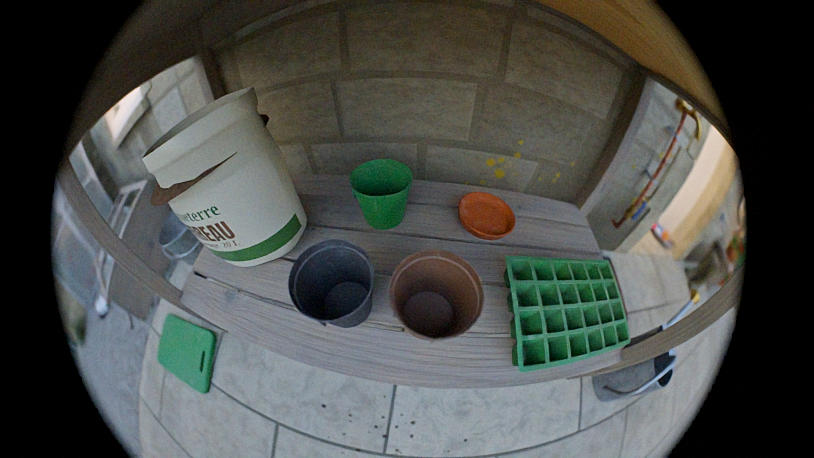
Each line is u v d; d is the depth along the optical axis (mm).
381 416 416
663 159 256
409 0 237
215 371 430
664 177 315
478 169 553
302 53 338
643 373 194
